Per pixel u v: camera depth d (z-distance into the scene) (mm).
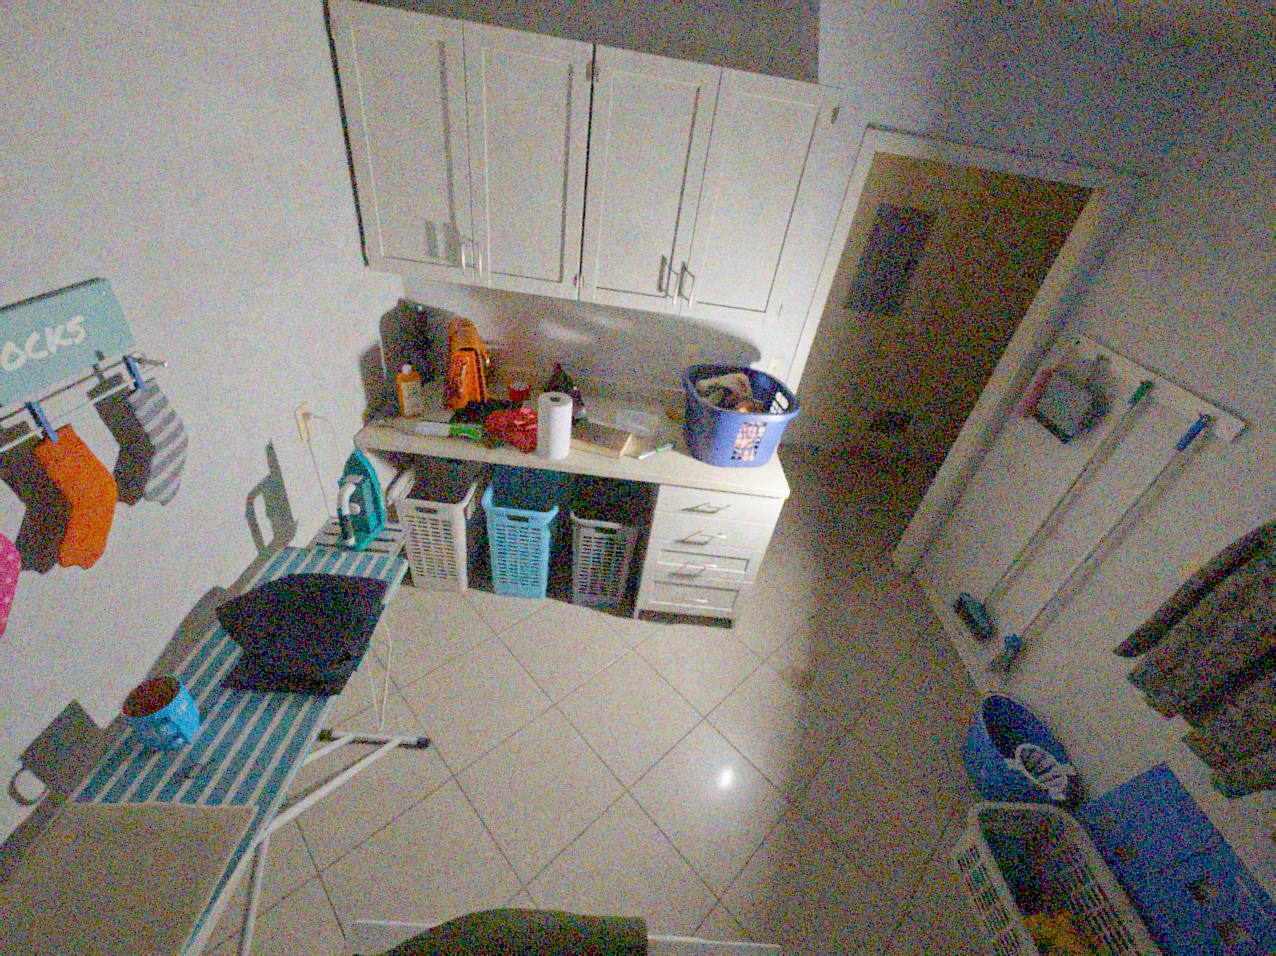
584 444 2156
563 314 2358
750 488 2130
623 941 909
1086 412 2104
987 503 2706
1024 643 2370
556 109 1670
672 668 2455
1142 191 2056
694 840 1889
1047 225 3412
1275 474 1549
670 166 1756
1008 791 2050
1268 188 1653
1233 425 1654
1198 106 1896
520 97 1654
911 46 1814
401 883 1674
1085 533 2136
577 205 1819
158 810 1004
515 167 1763
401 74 1624
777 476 2214
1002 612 2519
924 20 1775
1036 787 1988
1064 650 2167
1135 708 1861
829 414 4215
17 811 958
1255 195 1685
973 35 1796
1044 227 3419
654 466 2146
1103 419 2118
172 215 1127
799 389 4093
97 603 1063
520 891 1700
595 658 2441
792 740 2249
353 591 1394
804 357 2445
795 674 2523
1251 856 1499
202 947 1490
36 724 972
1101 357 2090
